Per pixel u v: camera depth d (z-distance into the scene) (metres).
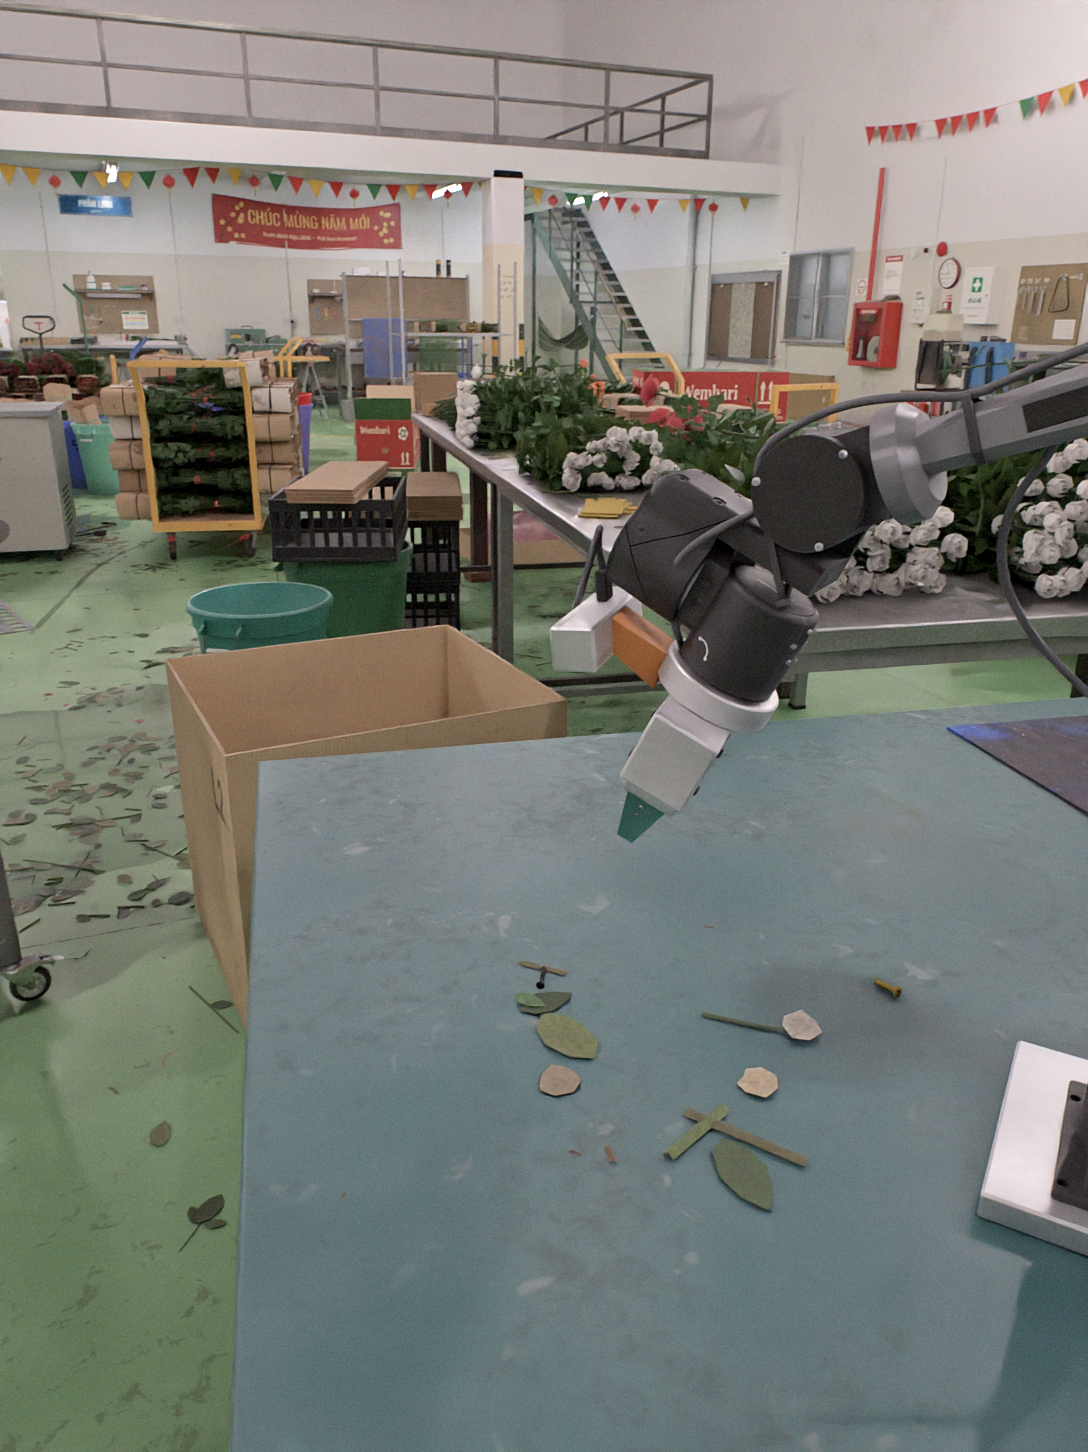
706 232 15.709
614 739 1.121
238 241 14.819
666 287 16.972
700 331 16.209
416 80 18.498
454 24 18.431
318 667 2.257
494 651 3.324
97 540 6.088
